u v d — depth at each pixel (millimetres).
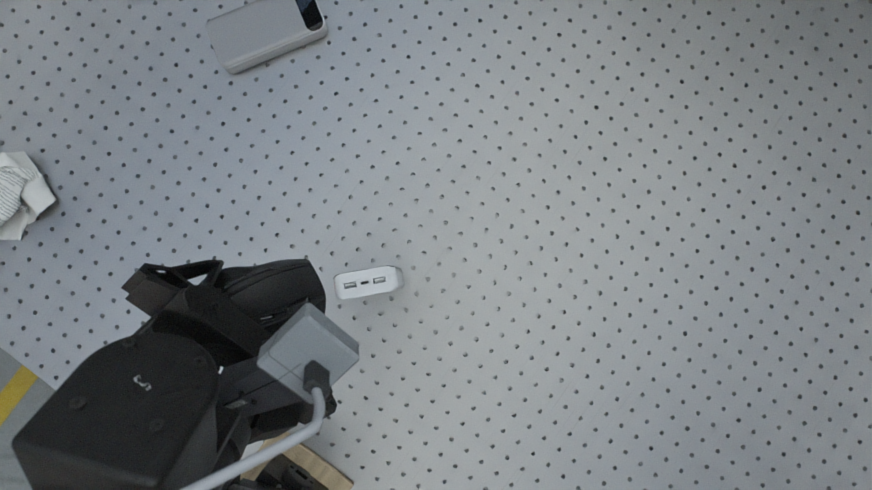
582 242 728
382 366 717
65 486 214
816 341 729
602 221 729
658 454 717
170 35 731
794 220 733
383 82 733
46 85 727
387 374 717
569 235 728
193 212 722
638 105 737
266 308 383
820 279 730
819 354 726
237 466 204
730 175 734
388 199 726
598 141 734
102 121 725
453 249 725
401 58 735
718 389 722
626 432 718
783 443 720
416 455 713
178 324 322
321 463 700
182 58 730
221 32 704
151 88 728
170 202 722
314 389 242
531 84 736
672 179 733
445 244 725
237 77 730
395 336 719
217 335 323
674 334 724
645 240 729
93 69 728
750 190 734
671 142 735
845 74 743
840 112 741
